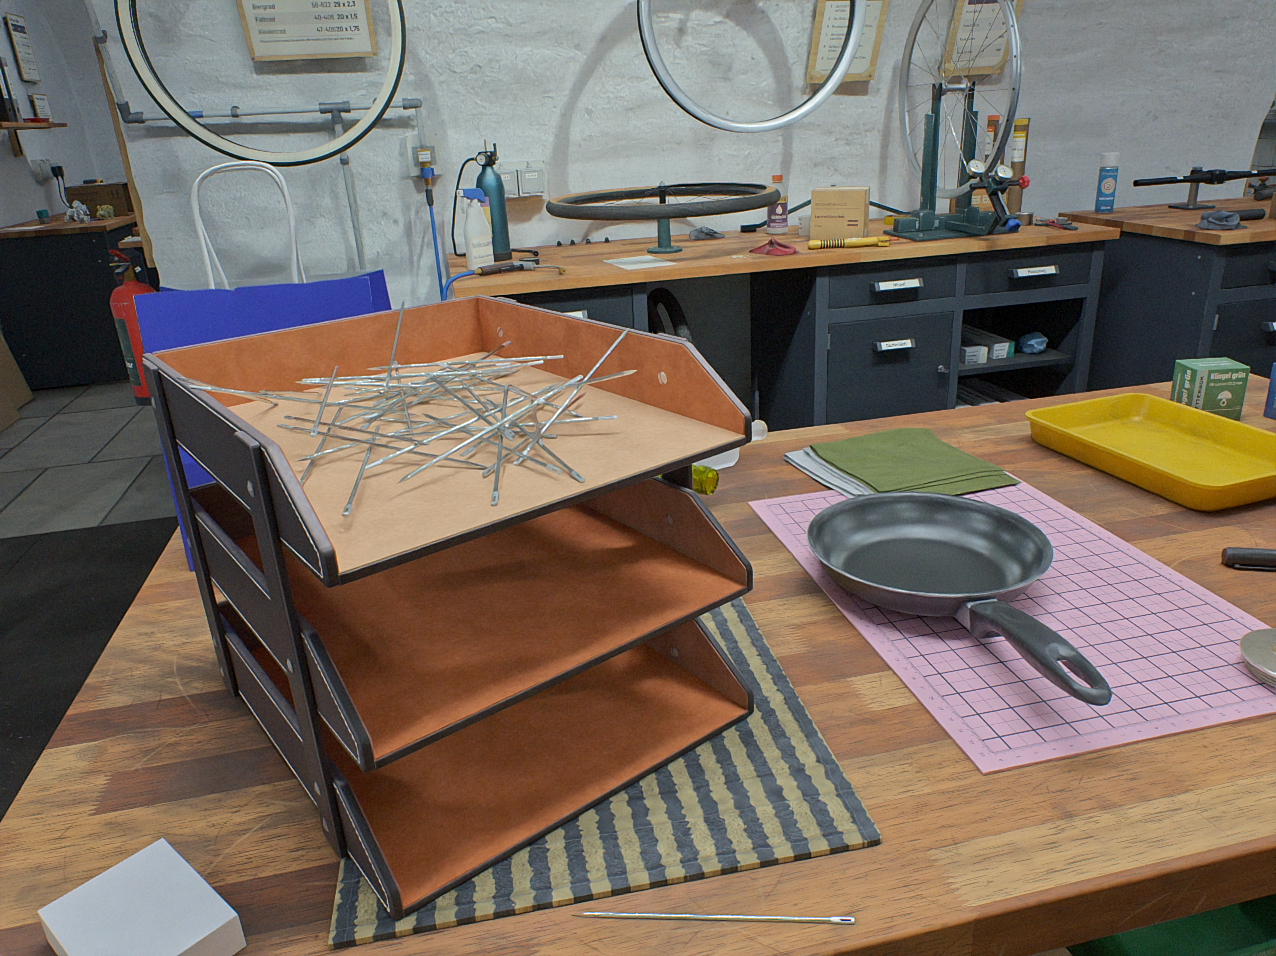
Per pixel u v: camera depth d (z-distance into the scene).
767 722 0.628
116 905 0.484
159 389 0.601
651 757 0.589
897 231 2.824
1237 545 0.840
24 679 2.285
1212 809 0.537
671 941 0.471
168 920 0.473
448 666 0.525
